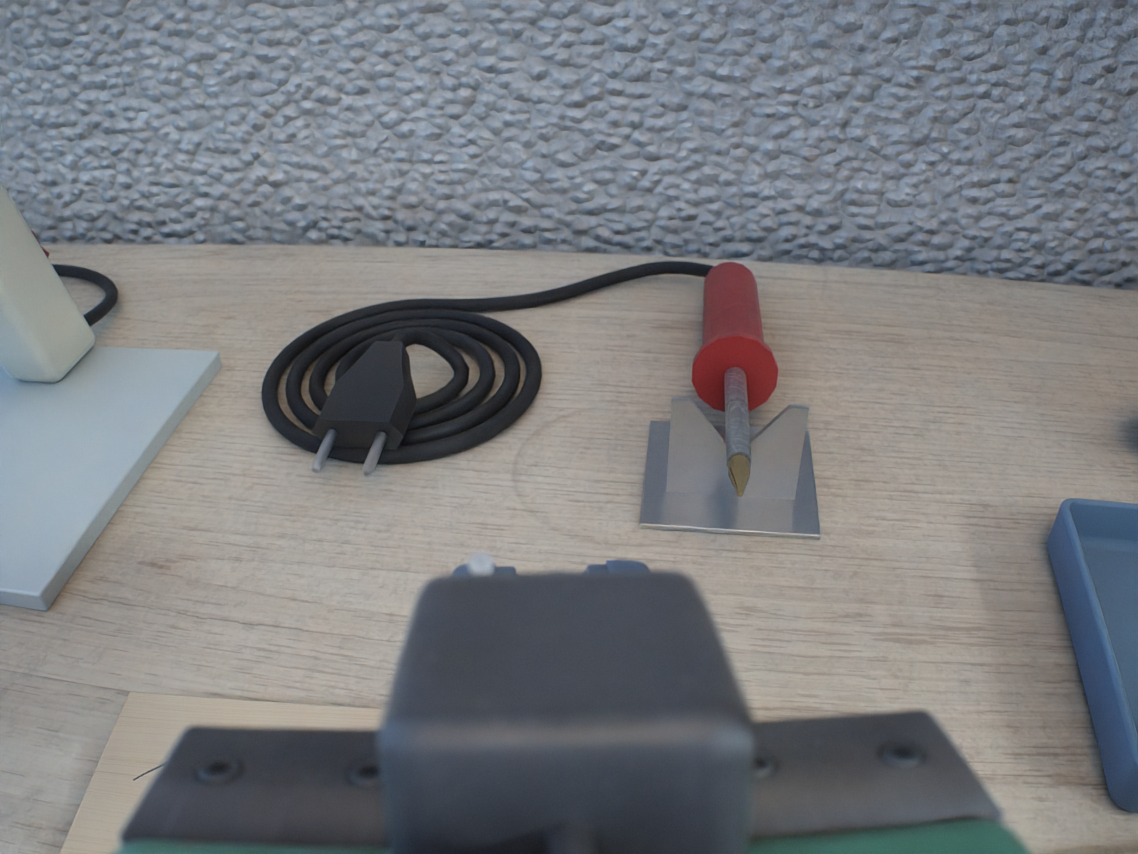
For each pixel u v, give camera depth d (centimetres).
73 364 39.8
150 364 40.0
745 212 48.0
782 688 26.7
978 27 40.6
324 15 44.5
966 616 28.5
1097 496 32.8
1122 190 43.9
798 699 26.3
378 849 7.5
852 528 32.0
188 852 7.3
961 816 7.7
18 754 24.9
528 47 44.4
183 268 49.3
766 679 26.9
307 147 48.9
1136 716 24.6
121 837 7.6
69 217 53.2
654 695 6.5
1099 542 30.3
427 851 6.3
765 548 31.3
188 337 43.4
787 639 28.1
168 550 31.8
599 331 42.7
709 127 45.6
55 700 26.5
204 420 37.9
